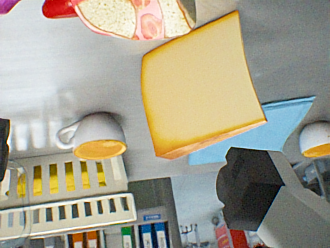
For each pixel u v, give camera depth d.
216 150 0.691
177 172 0.791
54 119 0.511
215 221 5.866
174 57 0.385
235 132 0.333
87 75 0.430
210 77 0.357
